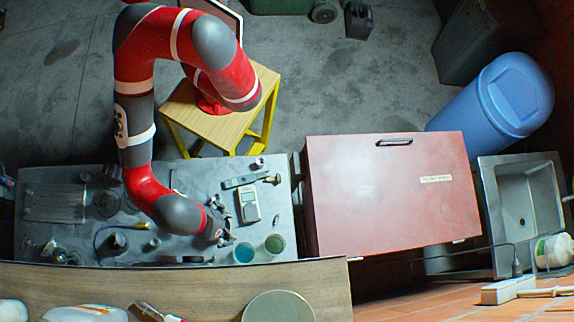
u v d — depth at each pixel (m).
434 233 1.256
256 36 2.500
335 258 0.691
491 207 1.348
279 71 2.426
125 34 0.588
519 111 1.584
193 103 1.335
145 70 0.659
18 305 0.524
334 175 1.277
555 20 1.822
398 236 1.235
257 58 2.439
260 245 1.186
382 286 2.048
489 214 1.337
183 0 0.911
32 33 2.287
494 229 1.318
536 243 1.100
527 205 1.638
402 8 2.819
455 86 2.614
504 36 1.860
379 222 1.243
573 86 1.773
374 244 1.215
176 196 0.770
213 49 0.611
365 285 2.038
